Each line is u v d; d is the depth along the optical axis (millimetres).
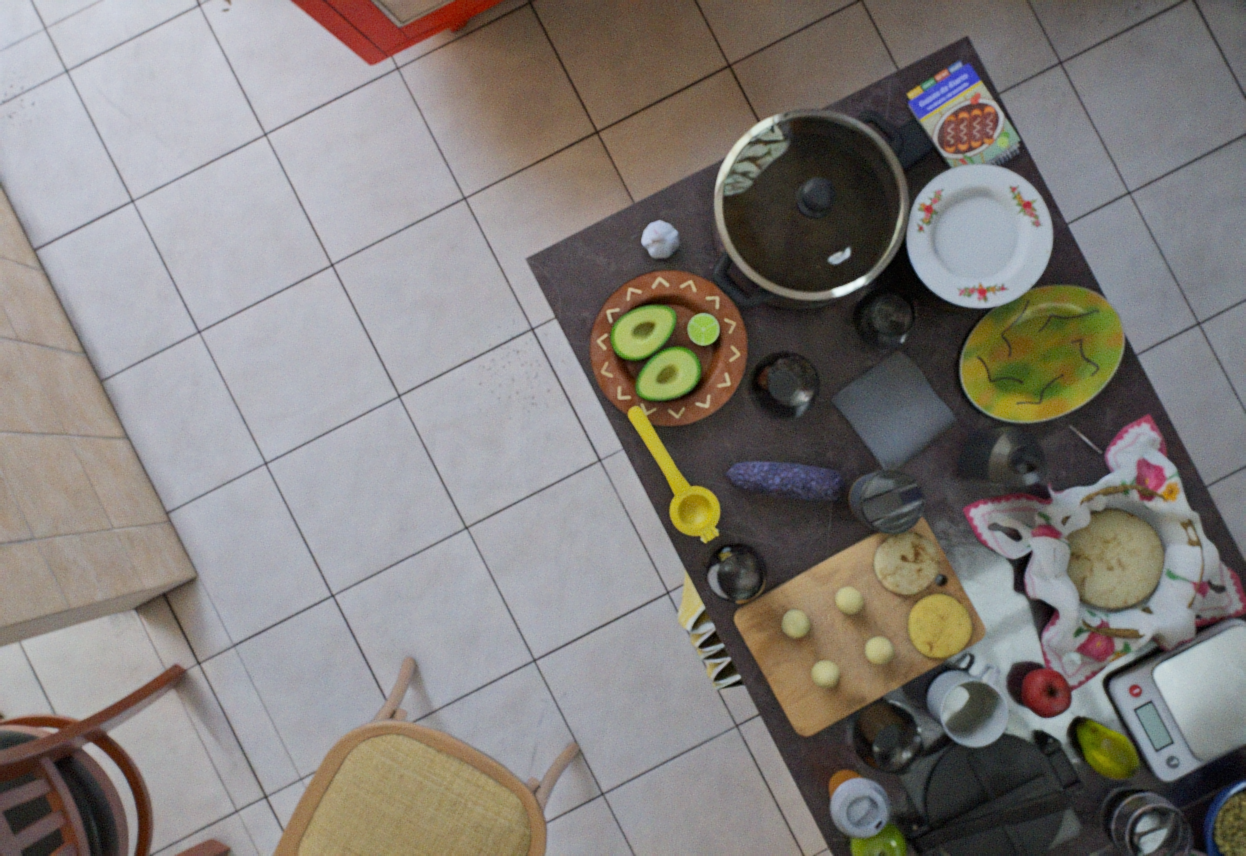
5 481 1968
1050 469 1688
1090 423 1689
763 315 1694
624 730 2534
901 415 1685
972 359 1673
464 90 2570
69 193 2564
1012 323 1681
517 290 2558
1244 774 1676
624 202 2563
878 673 1662
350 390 2553
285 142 2567
